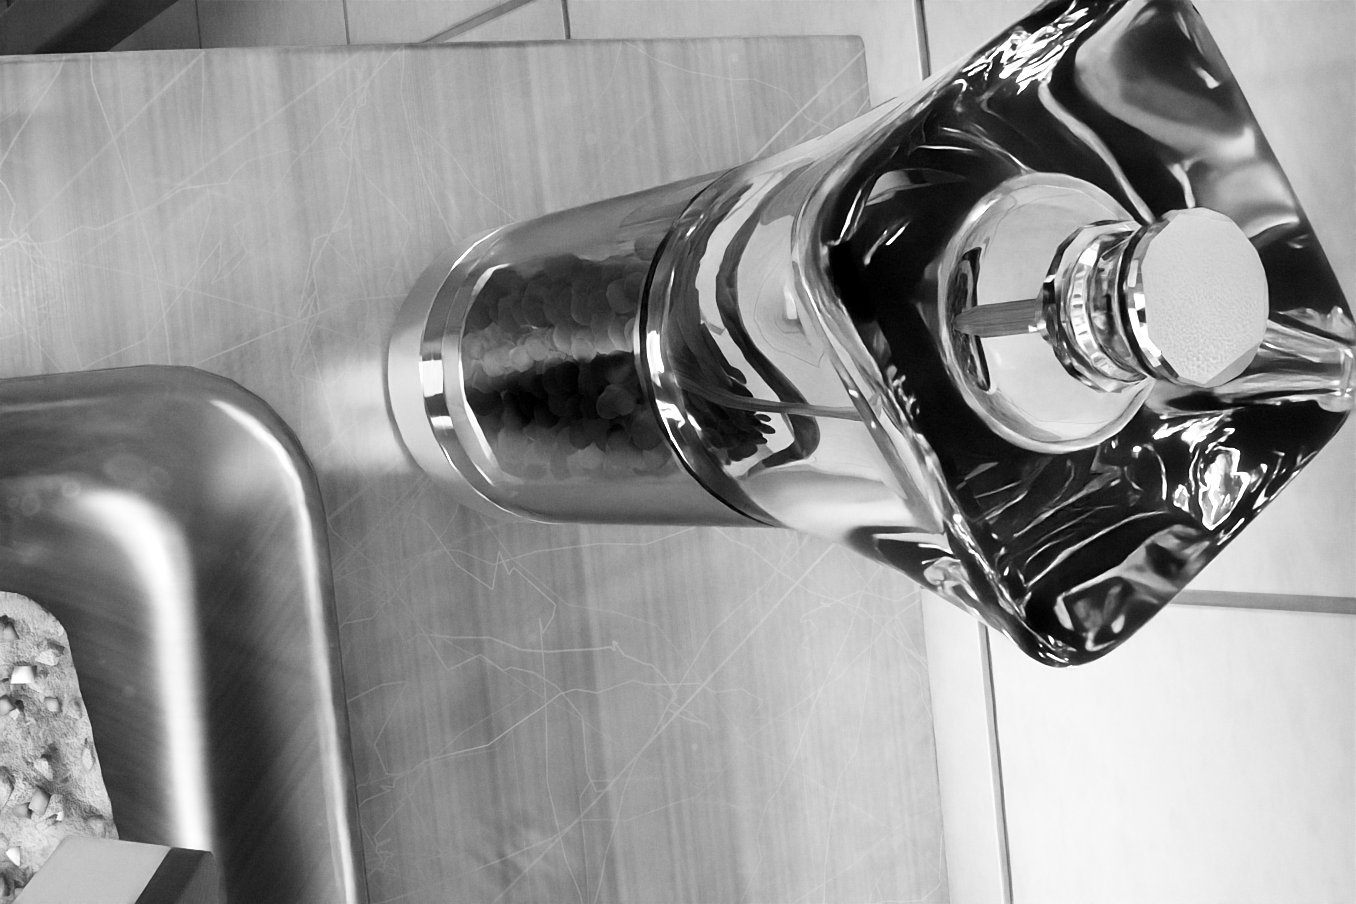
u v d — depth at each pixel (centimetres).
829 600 43.3
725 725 42.1
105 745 36.2
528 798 40.1
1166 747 39.1
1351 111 33.6
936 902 44.5
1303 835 36.2
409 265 39.2
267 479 35.1
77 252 36.3
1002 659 43.1
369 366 38.8
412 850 38.9
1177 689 38.7
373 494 38.8
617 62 41.4
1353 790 35.1
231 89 37.7
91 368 36.4
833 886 43.2
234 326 37.6
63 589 35.9
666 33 52.0
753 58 42.8
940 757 45.3
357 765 38.5
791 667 42.8
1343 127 33.8
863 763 43.6
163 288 37.0
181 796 36.7
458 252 38.4
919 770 44.3
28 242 35.9
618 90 41.4
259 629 35.8
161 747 36.6
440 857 39.2
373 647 38.7
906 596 44.3
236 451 35.1
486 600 39.8
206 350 37.3
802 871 42.9
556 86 40.7
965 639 44.1
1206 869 38.4
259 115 37.9
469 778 39.5
